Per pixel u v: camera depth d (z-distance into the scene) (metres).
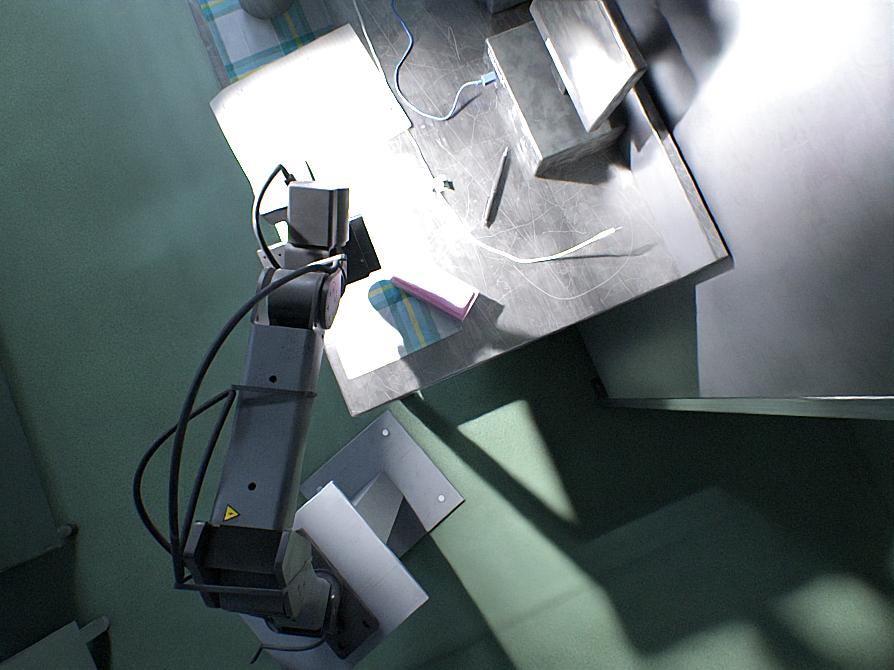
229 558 0.459
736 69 0.664
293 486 0.479
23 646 1.697
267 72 0.963
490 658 1.708
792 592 1.741
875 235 0.573
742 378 0.924
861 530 1.765
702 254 0.842
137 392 1.789
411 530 1.736
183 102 1.903
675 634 1.722
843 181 0.583
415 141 0.953
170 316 1.818
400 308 0.919
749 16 0.615
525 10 0.983
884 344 0.617
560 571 1.740
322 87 0.961
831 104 0.561
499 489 1.767
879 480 1.783
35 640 1.699
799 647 1.722
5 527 1.424
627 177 0.950
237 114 0.954
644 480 1.775
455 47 0.974
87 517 1.743
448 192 0.943
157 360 1.801
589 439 1.788
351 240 0.683
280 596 0.487
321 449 1.775
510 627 1.719
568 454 1.782
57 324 1.811
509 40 0.901
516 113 0.899
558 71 0.871
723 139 0.735
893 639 1.728
